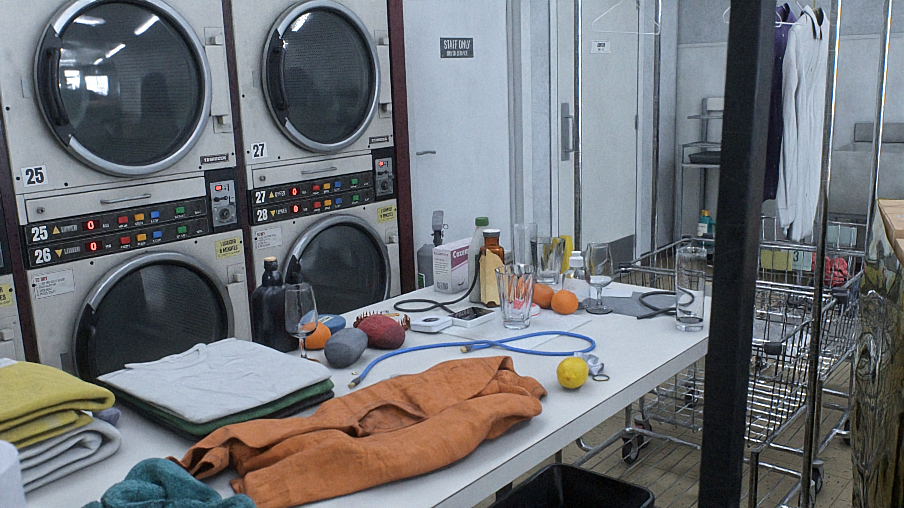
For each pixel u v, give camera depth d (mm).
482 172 4486
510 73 4544
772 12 768
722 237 797
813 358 2235
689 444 2788
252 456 1164
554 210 4900
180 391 1340
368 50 3571
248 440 1162
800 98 2568
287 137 3344
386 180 3797
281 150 3324
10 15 2499
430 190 4181
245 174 3219
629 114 5461
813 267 3257
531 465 1224
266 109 3248
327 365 1587
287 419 1237
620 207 5511
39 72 2530
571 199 5037
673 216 6159
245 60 3148
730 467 821
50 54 2541
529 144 4631
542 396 1399
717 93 5766
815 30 2624
